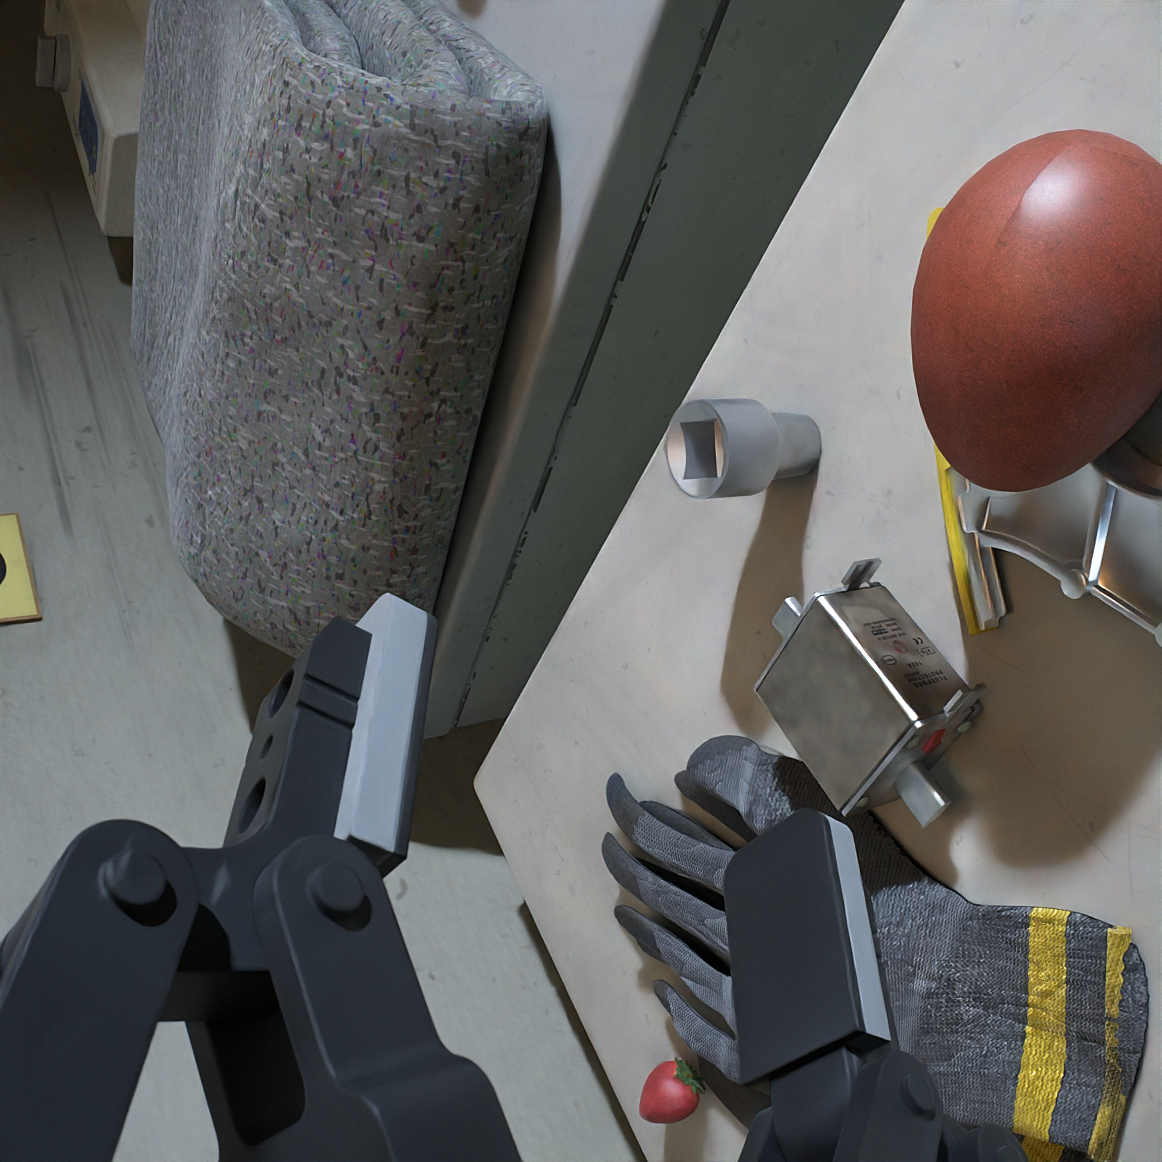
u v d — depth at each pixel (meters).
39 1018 0.077
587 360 0.493
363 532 0.509
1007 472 0.231
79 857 0.087
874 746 0.302
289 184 0.423
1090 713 0.276
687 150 0.433
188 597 0.746
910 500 0.318
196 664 0.709
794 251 0.344
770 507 0.368
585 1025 0.514
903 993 0.324
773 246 0.352
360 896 0.100
